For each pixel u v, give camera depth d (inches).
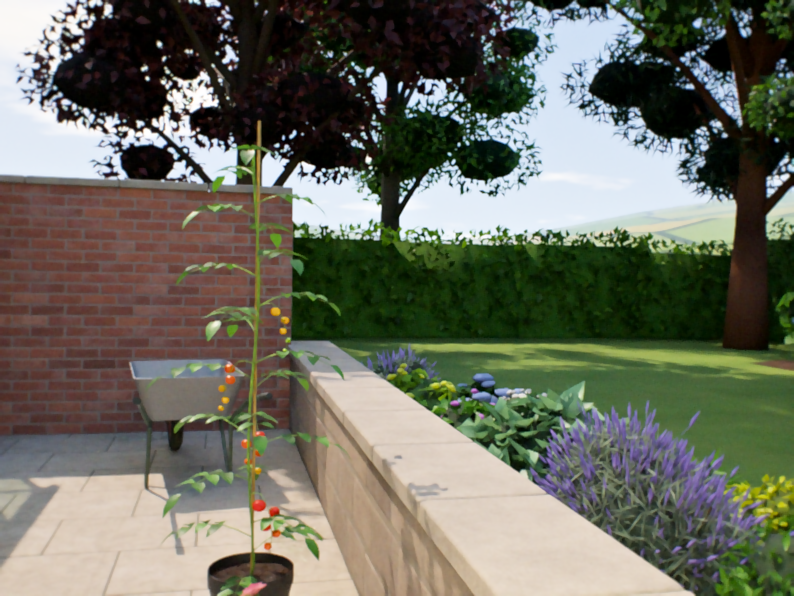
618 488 84.71
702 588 80.48
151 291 217.26
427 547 76.23
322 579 117.66
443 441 101.56
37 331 210.95
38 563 121.26
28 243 209.70
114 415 216.35
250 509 95.70
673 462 90.57
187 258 219.10
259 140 95.60
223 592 89.83
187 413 165.30
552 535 65.94
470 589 59.67
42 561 122.11
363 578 109.52
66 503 151.91
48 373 212.01
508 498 76.49
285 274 225.51
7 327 209.26
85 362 214.03
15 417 210.59
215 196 220.23
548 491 93.76
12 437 207.98
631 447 85.28
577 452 95.48
